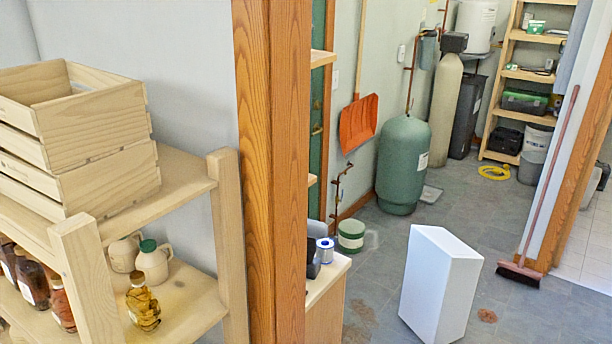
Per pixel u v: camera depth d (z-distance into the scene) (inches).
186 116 40.14
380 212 143.08
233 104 35.97
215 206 36.67
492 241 129.95
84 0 42.63
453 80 155.74
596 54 92.04
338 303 66.85
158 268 43.33
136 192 31.65
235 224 38.38
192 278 45.19
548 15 159.38
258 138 34.80
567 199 105.46
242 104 34.42
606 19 88.91
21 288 40.01
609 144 163.34
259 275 41.63
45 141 25.40
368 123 128.78
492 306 106.43
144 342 37.89
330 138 116.16
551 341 97.24
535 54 166.42
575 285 113.54
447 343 95.80
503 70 161.78
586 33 91.69
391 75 137.12
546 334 98.98
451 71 154.26
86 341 29.30
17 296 42.52
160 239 51.63
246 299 43.28
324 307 62.76
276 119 34.35
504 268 114.89
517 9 164.34
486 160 179.25
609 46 89.72
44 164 25.77
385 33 125.45
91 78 33.07
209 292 43.42
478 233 133.47
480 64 179.21
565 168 103.77
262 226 38.62
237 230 38.87
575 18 102.20
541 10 160.05
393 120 132.98
